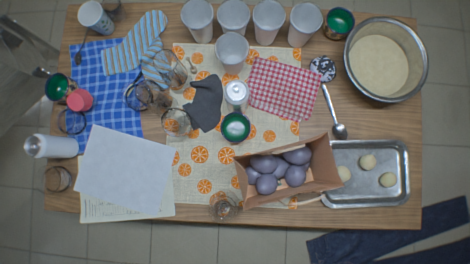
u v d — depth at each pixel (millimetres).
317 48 882
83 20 807
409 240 1639
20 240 1658
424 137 1696
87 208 844
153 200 844
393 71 829
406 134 857
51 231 1663
